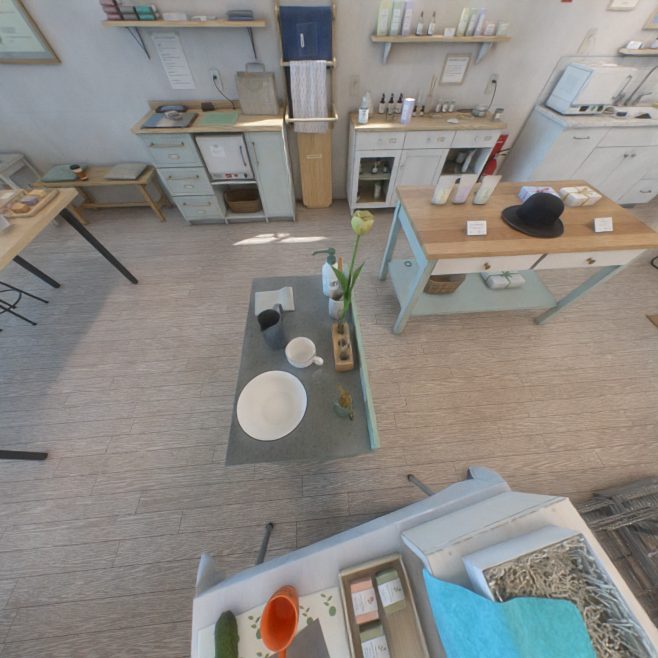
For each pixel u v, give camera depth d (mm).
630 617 364
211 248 2353
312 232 2512
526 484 1275
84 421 1438
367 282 2108
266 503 1221
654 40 1954
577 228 1239
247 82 1828
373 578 559
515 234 1206
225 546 1128
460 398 1533
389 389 1563
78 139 2200
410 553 588
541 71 2059
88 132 2163
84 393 1533
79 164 2318
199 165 2056
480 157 2337
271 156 2043
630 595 415
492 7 1744
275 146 1984
